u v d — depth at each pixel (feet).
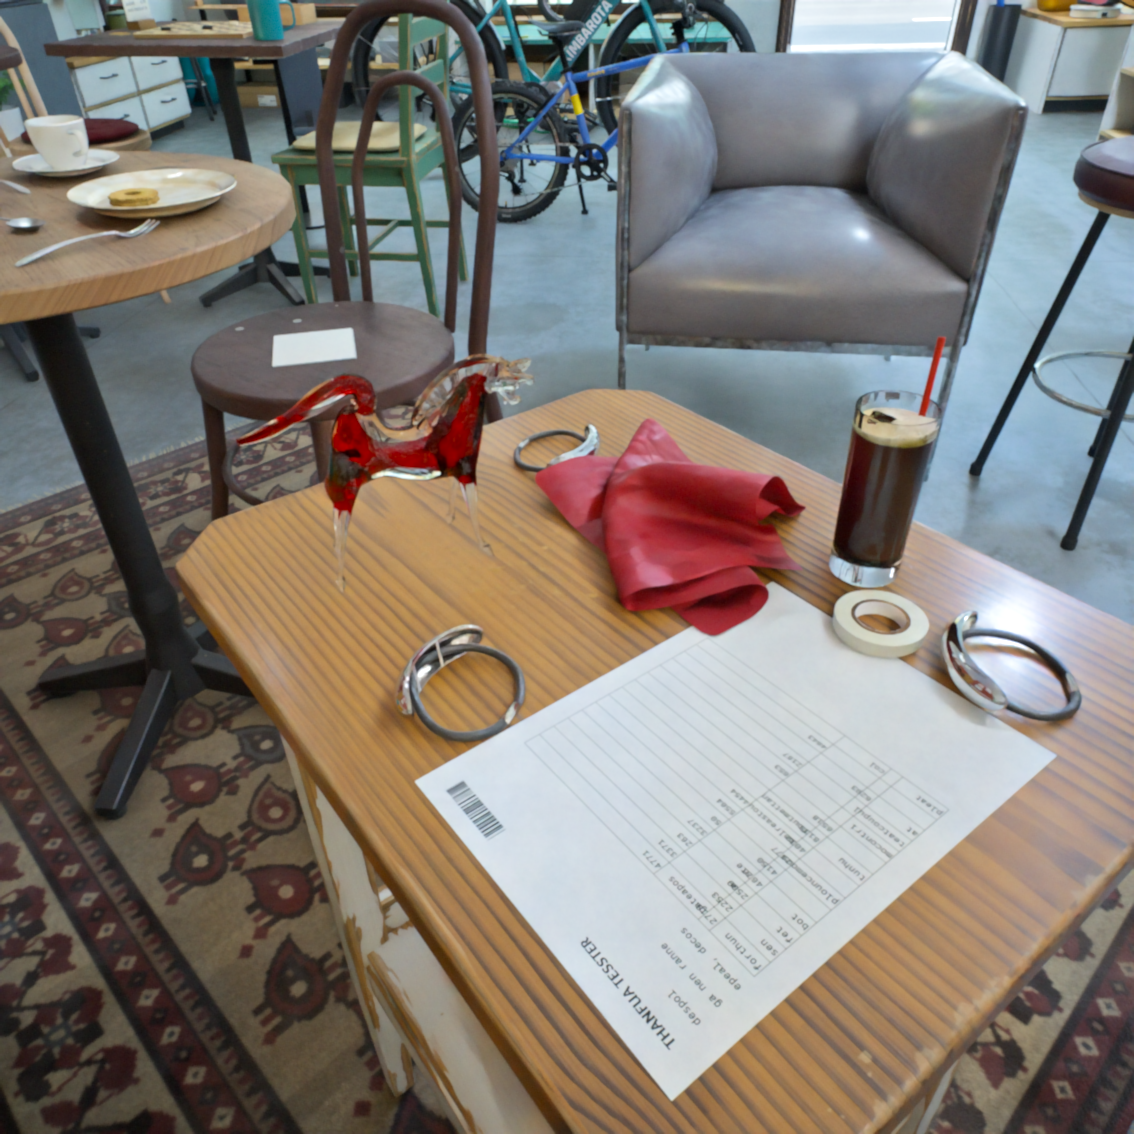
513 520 1.890
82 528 5.980
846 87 6.572
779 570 1.726
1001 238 10.796
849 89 6.569
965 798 1.275
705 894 1.157
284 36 7.994
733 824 1.245
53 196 3.354
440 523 1.886
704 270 5.740
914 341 5.731
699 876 1.179
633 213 5.571
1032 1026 3.207
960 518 5.889
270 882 3.739
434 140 8.900
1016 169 13.535
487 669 1.514
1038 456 6.528
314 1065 3.143
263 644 1.580
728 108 6.724
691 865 1.193
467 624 1.525
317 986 3.372
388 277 10.148
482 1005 1.057
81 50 7.676
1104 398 7.263
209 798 4.106
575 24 10.724
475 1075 2.271
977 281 5.455
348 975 3.403
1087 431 6.819
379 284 9.957
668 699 1.446
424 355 4.416
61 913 3.650
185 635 4.373
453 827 1.250
